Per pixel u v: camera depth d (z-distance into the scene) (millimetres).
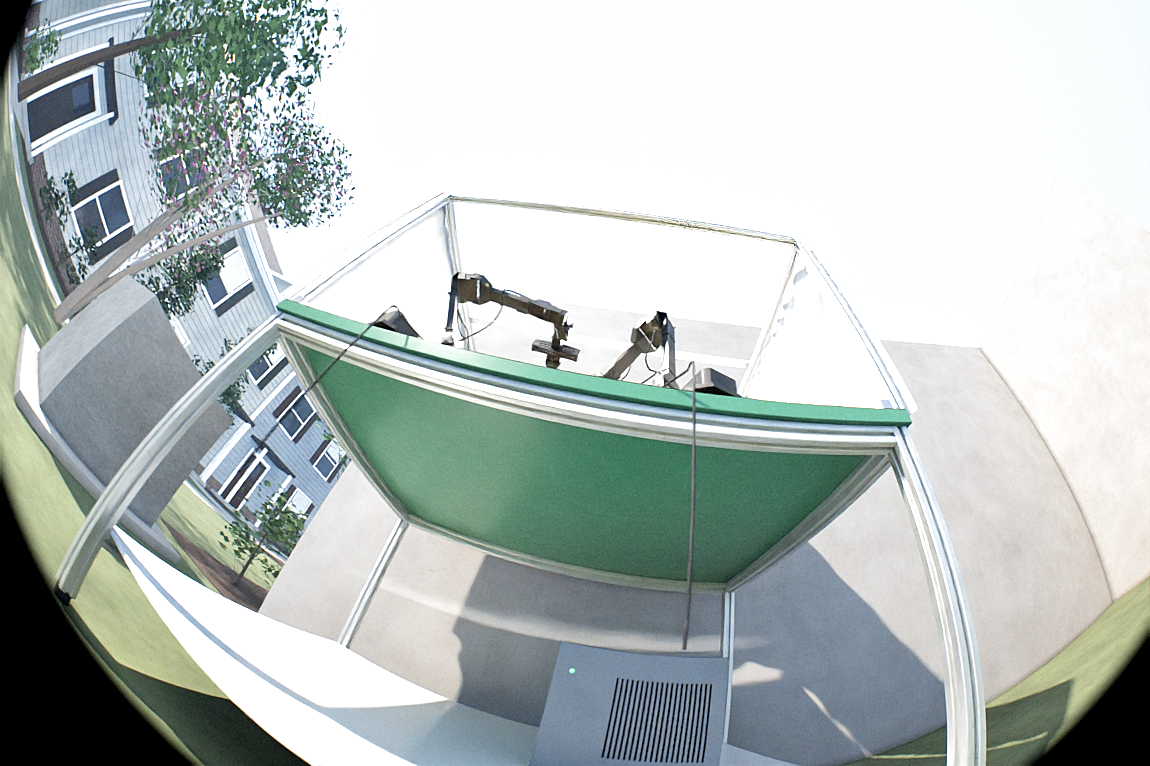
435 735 282
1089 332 1223
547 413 561
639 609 1124
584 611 1109
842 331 907
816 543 1328
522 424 651
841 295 939
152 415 637
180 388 807
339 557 1095
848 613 983
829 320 980
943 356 2500
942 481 1479
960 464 1547
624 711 378
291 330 606
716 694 402
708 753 282
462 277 1060
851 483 596
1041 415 1581
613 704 391
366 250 938
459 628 969
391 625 902
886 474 1610
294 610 783
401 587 1066
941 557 291
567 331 1078
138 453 235
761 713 668
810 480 627
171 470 670
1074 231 1431
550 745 300
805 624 986
